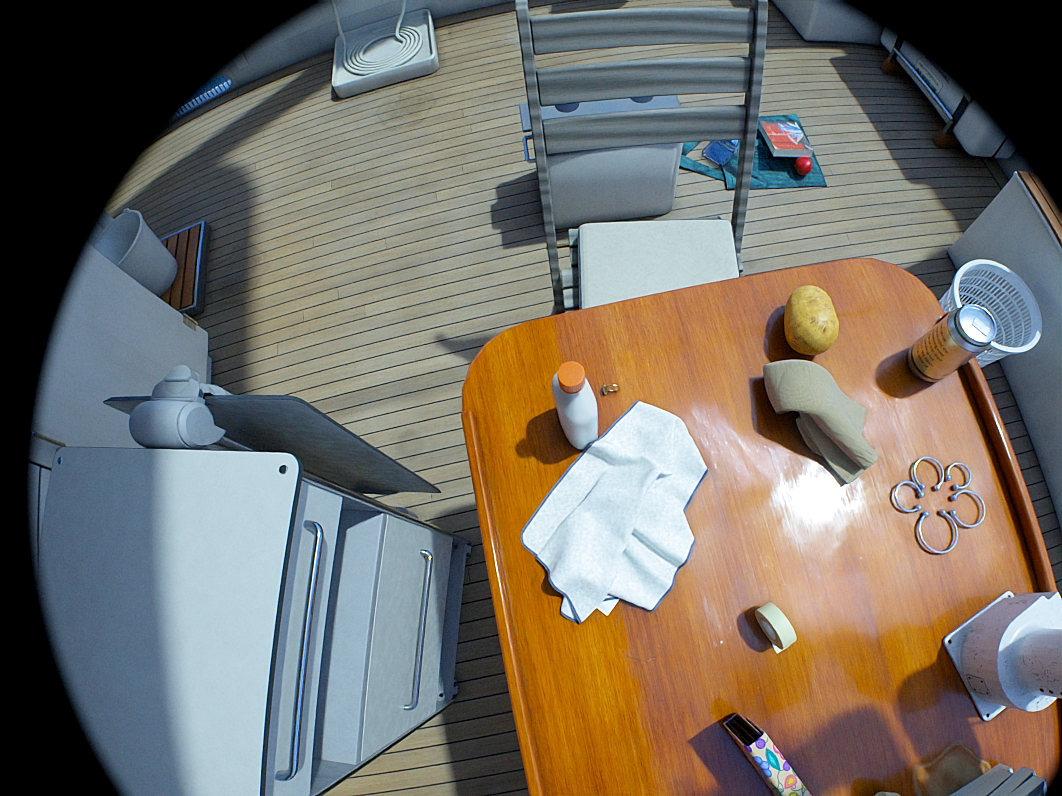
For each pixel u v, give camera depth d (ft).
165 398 1.854
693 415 2.171
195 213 5.662
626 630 1.986
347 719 2.374
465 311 5.078
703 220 3.280
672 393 2.198
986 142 4.699
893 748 1.829
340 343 5.073
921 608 1.943
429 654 3.399
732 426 2.152
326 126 5.841
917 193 5.202
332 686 2.412
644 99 4.205
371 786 4.108
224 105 6.185
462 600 4.435
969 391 2.138
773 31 5.924
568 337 2.282
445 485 4.678
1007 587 1.938
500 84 5.826
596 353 2.258
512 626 1.979
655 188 4.832
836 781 1.815
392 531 2.726
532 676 1.963
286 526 1.688
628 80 2.687
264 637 1.606
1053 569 4.213
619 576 1.994
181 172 5.893
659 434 2.101
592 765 1.879
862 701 1.878
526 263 5.172
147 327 3.890
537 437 2.182
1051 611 1.673
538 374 2.248
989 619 1.817
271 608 1.627
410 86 5.918
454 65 5.969
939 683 1.872
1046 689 1.473
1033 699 1.604
